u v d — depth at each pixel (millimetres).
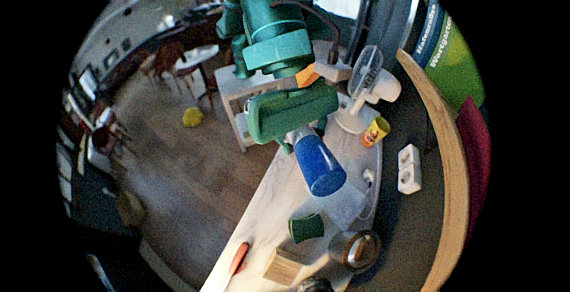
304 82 184
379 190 409
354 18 2329
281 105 212
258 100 183
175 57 1484
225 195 1213
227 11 399
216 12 1864
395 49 802
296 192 417
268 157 1417
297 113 227
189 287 658
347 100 639
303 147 229
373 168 452
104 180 827
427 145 202
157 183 1214
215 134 1554
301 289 217
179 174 1292
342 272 272
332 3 2234
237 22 517
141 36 2705
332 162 182
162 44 3259
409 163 249
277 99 197
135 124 1694
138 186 1157
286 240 343
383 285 123
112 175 1053
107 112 909
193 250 907
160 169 1305
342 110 549
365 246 214
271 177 442
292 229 315
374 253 202
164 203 1110
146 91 2228
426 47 79
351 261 206
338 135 526
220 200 1186
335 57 122
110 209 617
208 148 1461
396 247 182
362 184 423
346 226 354
